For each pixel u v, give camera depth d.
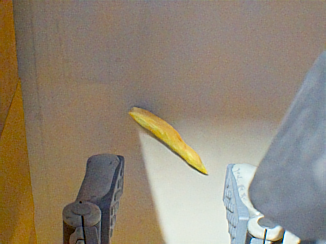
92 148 0.251
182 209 0.275
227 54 0.222
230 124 0.243
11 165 0.172
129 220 0.280
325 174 0.050
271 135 0.246
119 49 0.220
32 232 0.216
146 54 0.222
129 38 0.217
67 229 0.175
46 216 0.279
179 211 0.276
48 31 0.215
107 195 0.188
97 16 0.212
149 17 0.212
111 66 0.225
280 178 0.060
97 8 0.209
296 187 0.056
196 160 0.249
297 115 0.067
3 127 0.160
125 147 0.251
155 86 0.231
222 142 0.249
